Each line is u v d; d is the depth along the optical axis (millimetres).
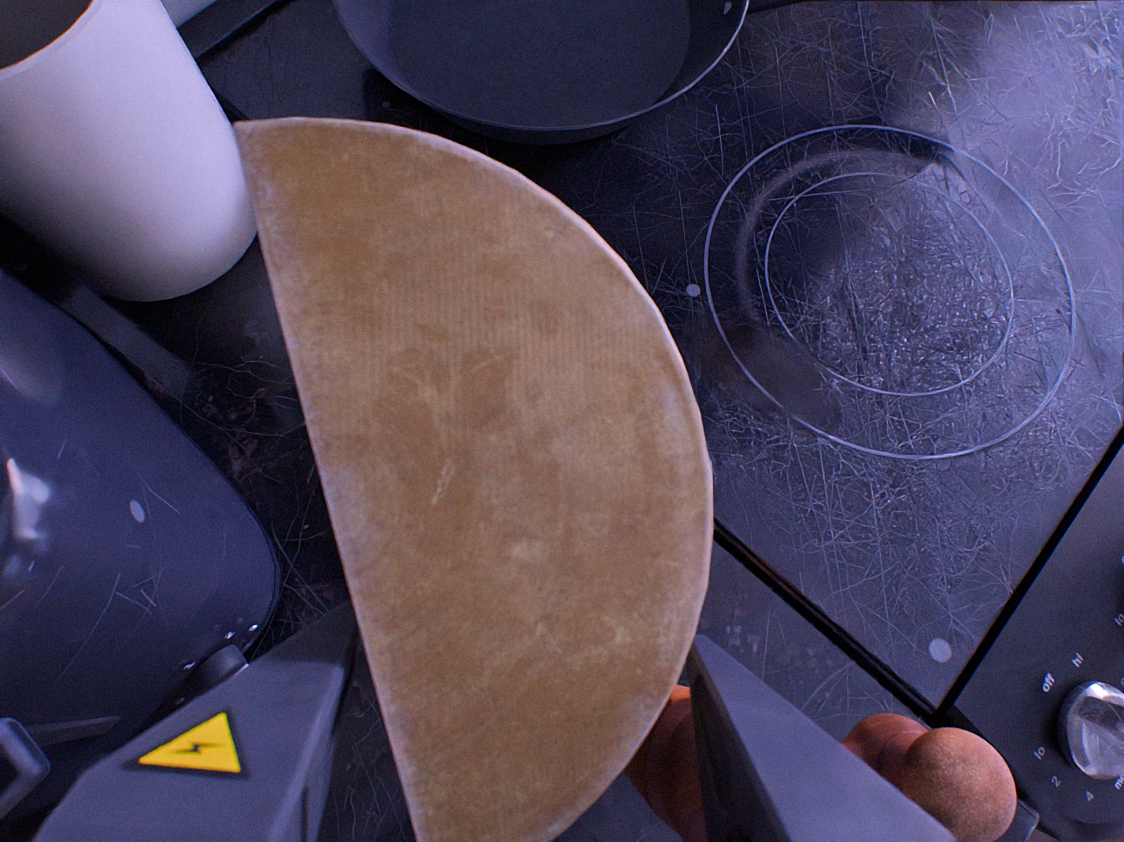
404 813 342
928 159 467
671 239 441
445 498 124
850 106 478
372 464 122
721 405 407
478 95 464
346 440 122
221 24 473
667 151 461
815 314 428
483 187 130
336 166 126
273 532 381
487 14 485
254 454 394
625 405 131
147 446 290
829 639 375
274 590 367
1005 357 424
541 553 126
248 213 421
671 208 448
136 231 361
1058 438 409
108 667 251
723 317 425
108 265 378
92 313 417
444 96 462
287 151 125
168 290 411
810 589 377
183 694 325
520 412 127
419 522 123
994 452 405
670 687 129
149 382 405
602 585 128
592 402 130
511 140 446
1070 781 371
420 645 122
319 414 122
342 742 351
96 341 391
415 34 478
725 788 119
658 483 131
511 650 124
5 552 194
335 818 340
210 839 83
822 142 468
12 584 196
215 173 379
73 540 211
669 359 133
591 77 472
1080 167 470
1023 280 441
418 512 123
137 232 361
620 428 130
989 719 361
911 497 394
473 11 486
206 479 335
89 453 234
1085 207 460
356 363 124
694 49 472
